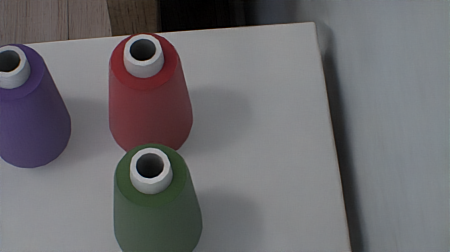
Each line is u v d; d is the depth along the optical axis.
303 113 0.682
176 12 1.660
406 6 0.490
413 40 0.482
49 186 0.657
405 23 0.496
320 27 0.777
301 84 0.692
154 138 0.637
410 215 0.518
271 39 0.709
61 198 0.653
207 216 0.647
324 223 0.645
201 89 0.690
